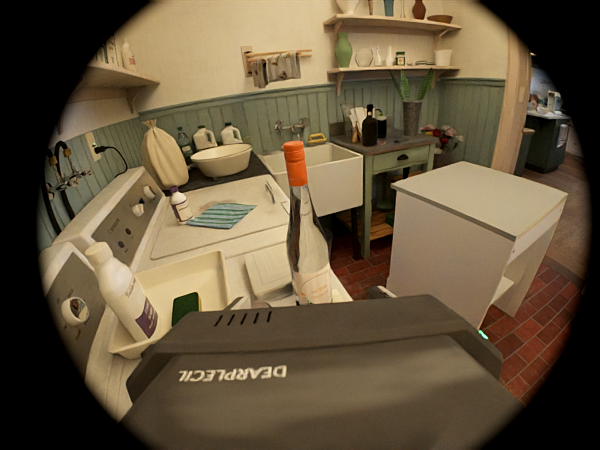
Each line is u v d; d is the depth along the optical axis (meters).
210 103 1.609
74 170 0.625
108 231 0.620
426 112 2.279
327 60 1.759
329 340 0.064
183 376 0.053
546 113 2.779
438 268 1.089
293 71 1.384
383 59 1.899
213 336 0.067
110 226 0.639
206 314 0.083
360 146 1.651
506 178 1.142
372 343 0.064
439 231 1.021
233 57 1.537
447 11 1.816
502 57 1.556
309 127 1.954
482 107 1.872
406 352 0.058
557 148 3.120
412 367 0.052
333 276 0.574
